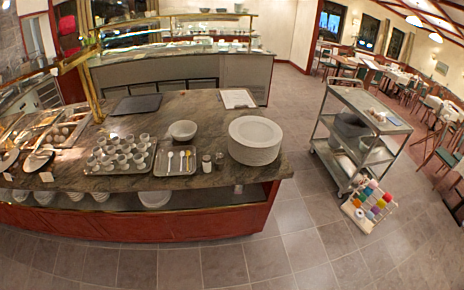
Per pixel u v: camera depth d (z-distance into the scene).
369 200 1.648
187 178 0.774
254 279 1.138
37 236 1.089
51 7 2.101
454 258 0.854
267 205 1.065
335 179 1.701
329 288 1.037
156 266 1.165
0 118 1.089
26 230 1.086
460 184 1.660
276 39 4.968
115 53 2.357
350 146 1.554
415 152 2.308
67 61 0.883
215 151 0.912
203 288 1.075
